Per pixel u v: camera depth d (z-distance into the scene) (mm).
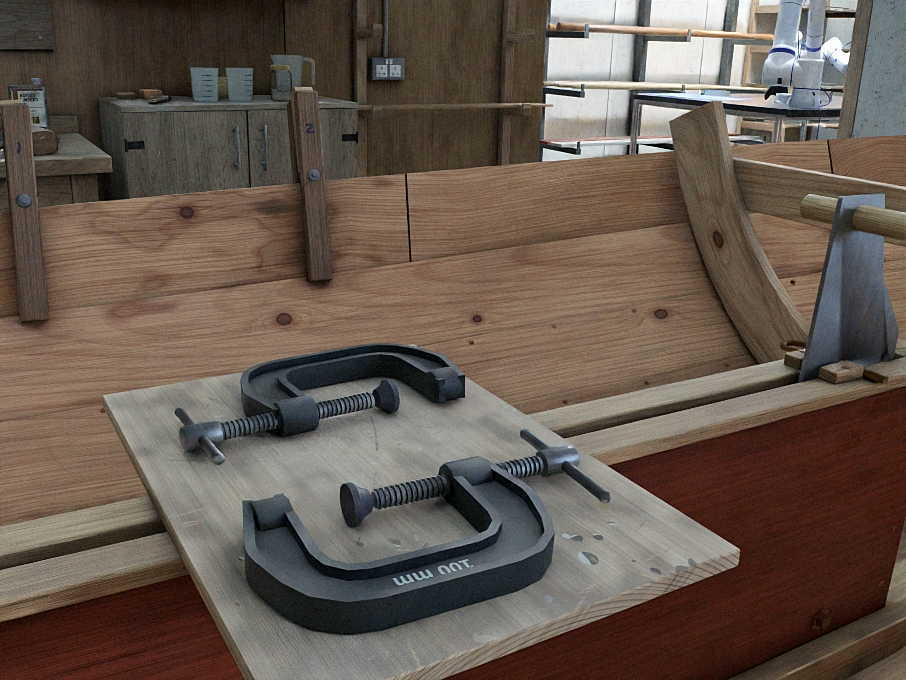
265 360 1218
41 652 495
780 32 5334
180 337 1182
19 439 1057
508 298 1344
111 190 3080
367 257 1304
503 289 1346
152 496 553
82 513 544
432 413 676
